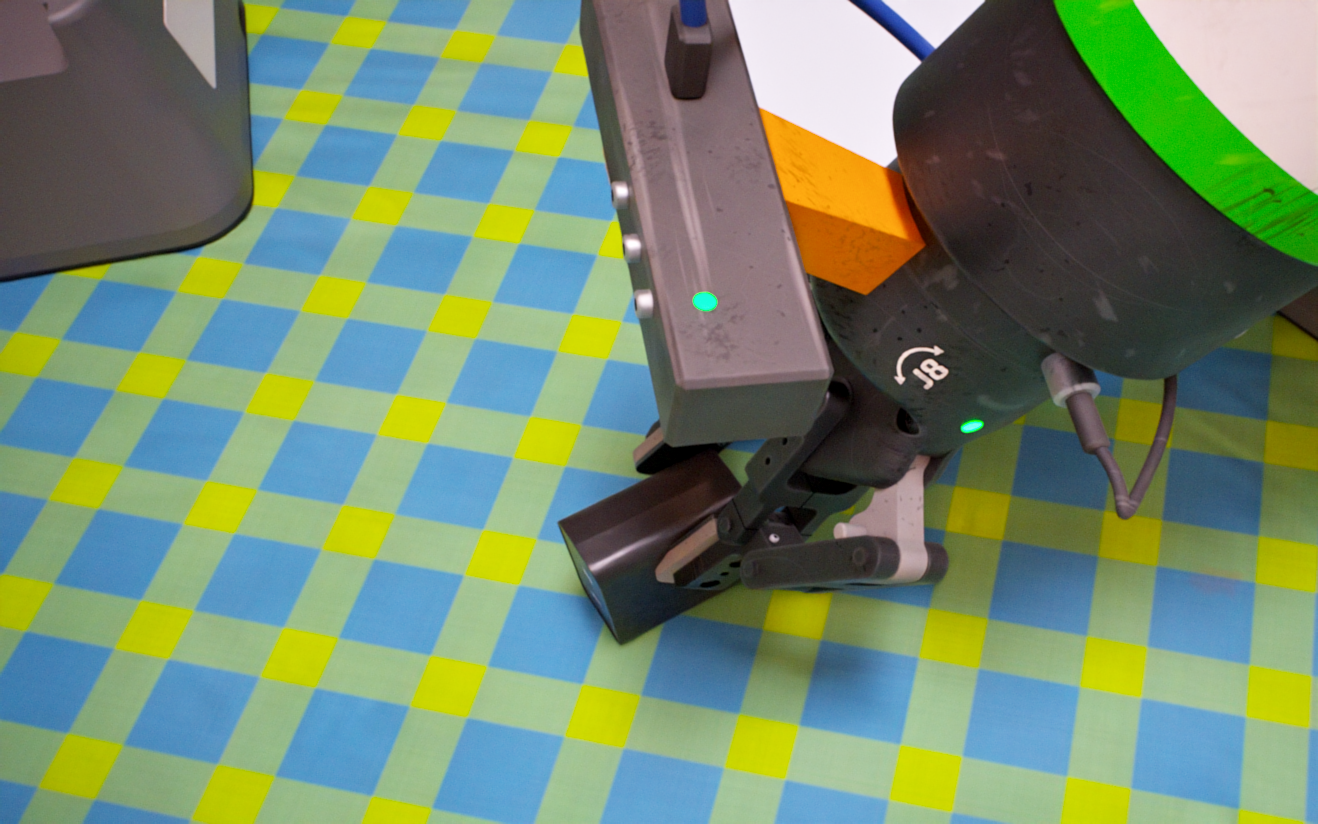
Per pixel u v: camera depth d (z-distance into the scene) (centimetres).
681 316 26.1
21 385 53.7
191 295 56.0
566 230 57.4
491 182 59.0
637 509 43.1
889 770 44.5
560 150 59.9
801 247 30.2
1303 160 25.3
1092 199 27.4
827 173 30.2
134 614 48.2
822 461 37.5
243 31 64.0
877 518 36.4
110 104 51.1
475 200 58.4
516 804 44.2
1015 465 50.6
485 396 52.9
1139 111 26.0
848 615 47.5
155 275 56.6
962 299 31.4
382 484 50.9
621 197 28.3
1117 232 27.6
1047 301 29.2
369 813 44.2
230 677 46.8
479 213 58.0
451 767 44.9
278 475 51.2
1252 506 49.4
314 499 50.6
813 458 37.8
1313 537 48.7
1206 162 25.9
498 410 52.5
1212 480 50.1
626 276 56.0
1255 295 28.9
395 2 65.4
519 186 58.8
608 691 46.2
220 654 47.3
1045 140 27.5
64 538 50.0
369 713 46.0
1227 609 47.3
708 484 43.6
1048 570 48.2
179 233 56.3
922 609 47.6
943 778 44.3
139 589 48.7
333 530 49.9
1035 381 33.2
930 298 31.8
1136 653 46.5
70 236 55.2
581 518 43.1
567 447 51.5
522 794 44.4
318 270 56.5
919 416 34.3
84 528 50.2
